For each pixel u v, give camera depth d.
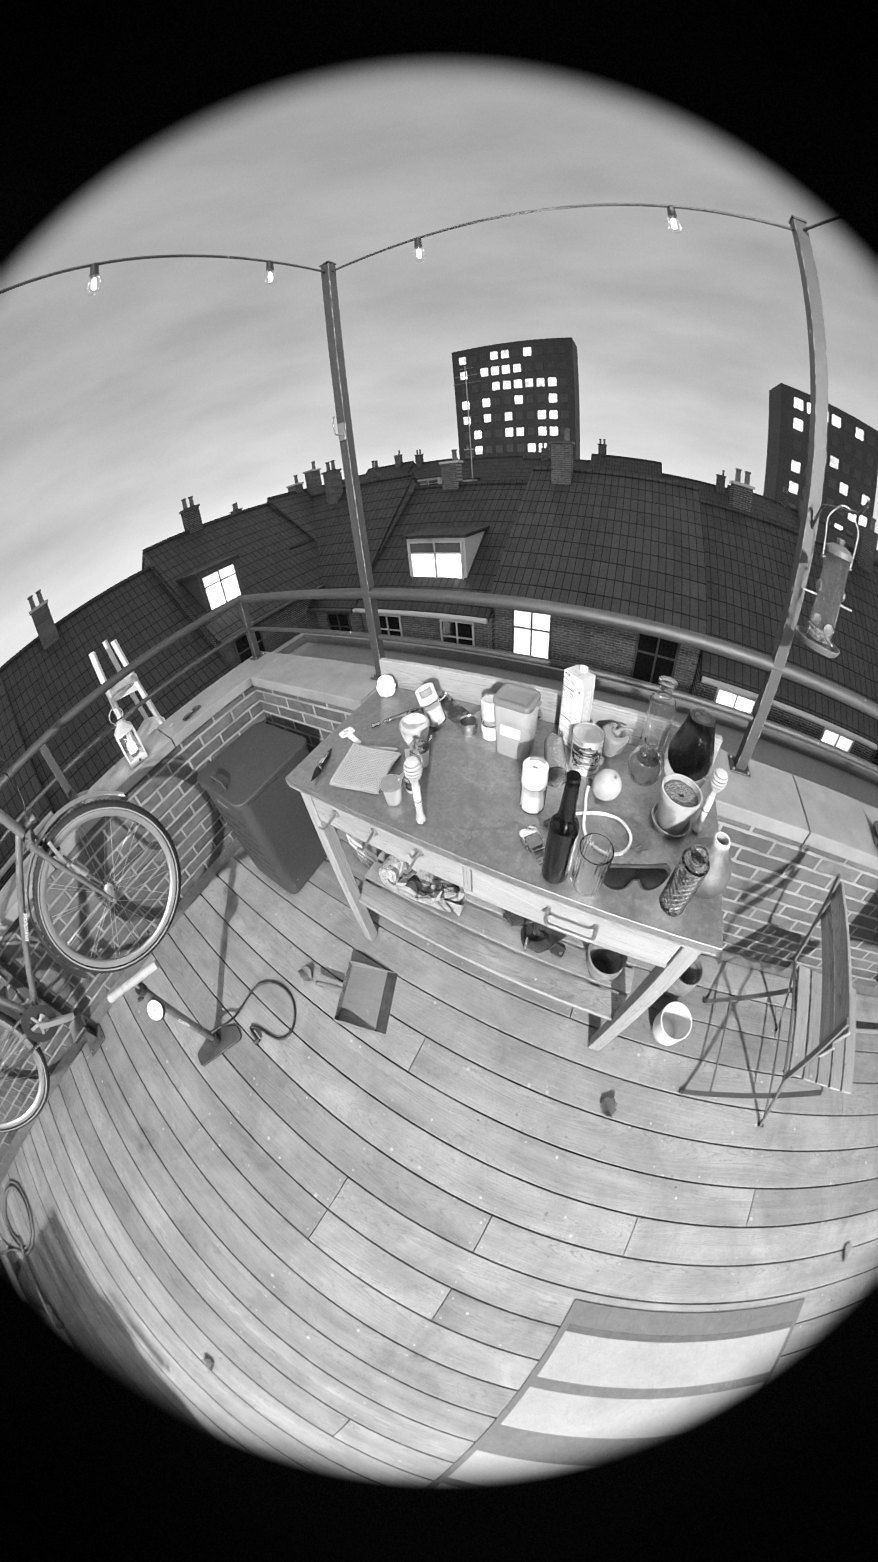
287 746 1.521
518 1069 1.083
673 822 0.668
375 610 1.381
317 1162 0.855
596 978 0.990
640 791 0.798
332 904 1.663
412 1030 1.226
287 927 1.577
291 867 1.626
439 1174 0.836
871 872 0.620
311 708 1.667
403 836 0.793
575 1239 0.604
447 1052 1.157
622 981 0.998
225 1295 0.379
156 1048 1.082
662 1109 0.861
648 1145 0.783
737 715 0.871
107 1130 0.726
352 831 0.973
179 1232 0.520
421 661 3.478
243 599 1.722
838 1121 0.477
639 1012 0.784
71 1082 0.815
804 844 0.765
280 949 1.494
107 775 1.276
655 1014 1.126
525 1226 0.672
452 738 1.012
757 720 0.829
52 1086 0.736
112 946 1.215
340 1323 0.399
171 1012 0.933
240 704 1.782
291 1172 0.816
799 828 0.738
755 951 1.077
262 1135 0.904
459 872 0.811
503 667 3.204
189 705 1.647
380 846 0.936
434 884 1.287
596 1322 0.342
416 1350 0.337
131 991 1.262
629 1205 0.646
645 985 0.732
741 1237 0.381
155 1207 0.561
